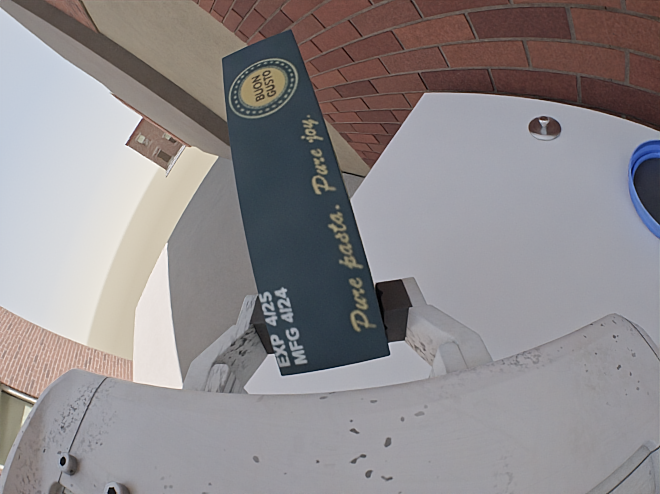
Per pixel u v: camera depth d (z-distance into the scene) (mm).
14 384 1483
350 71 755
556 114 318
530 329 256
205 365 65
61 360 2638
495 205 359
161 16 847
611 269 198
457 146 456
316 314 74
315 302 74
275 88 84
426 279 394
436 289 375
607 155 232
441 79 554
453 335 64
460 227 389
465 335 63
